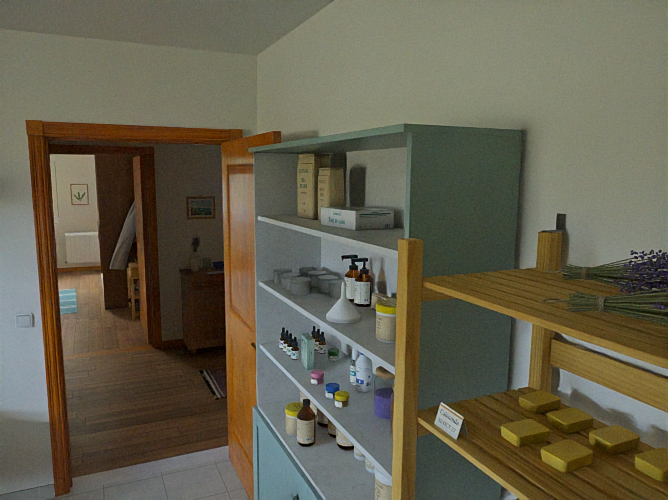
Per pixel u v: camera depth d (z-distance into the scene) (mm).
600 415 1102
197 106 3047
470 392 1279
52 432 2942
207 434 3729
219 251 5696
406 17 1678
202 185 5524
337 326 1587
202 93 3048
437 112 1557
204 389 4508
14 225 2745
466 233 1207
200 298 5282
